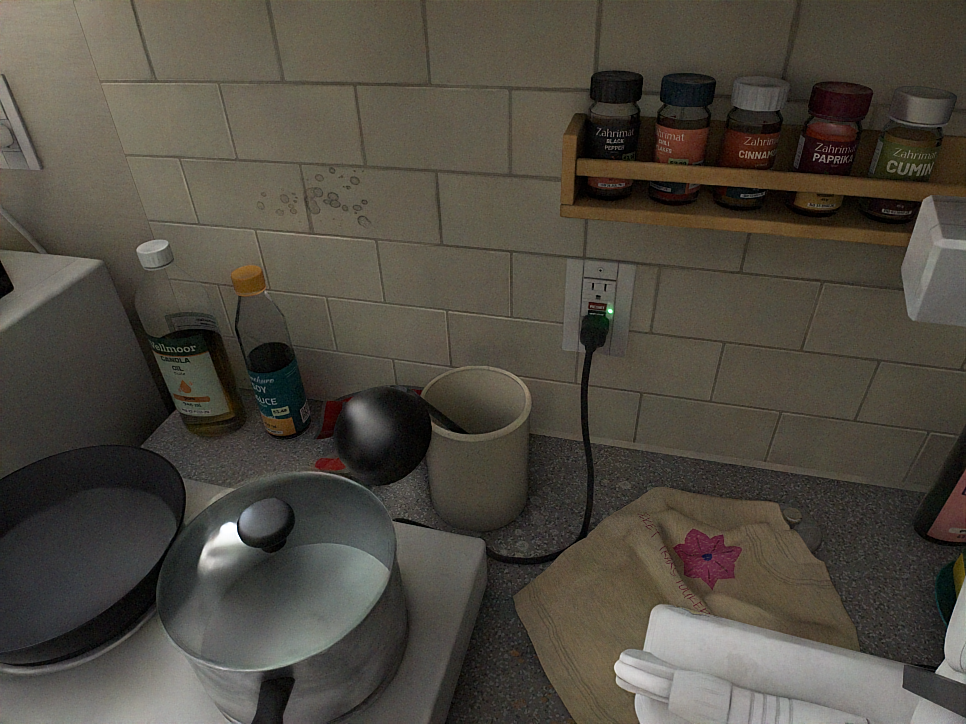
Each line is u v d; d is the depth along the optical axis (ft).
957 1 1.444
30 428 2.255
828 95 1.497
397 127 2.000
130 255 2.654
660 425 2.428
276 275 2.482
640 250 2.033
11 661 1.493
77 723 1.461
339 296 2.462
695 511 2.196
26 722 1.462
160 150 2.277
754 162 1.617
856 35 1.542
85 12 2.031
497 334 2.374
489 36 1.771
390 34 1.836
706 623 0.537
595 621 1.870
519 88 1.839
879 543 2.101
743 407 2.286
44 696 1.514
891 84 1.583
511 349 2.398
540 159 1.943
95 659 1.593
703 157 1.682
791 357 2.114
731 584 1.990
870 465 2.285
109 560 1.787
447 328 2.424
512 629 1.903
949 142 1.597
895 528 2.148
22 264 2.484
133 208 2.499
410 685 1.528
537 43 1.750
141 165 2.338
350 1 1.809
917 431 2.154
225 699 1.348
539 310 2.265
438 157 2.024
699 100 1.576
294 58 1.951
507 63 1.802
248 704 1.327
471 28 1.771
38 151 2.453
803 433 2.280
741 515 2.186
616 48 1.706
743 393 2.247
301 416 2.579
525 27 1.734
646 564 2.015
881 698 0.471
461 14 1.755
